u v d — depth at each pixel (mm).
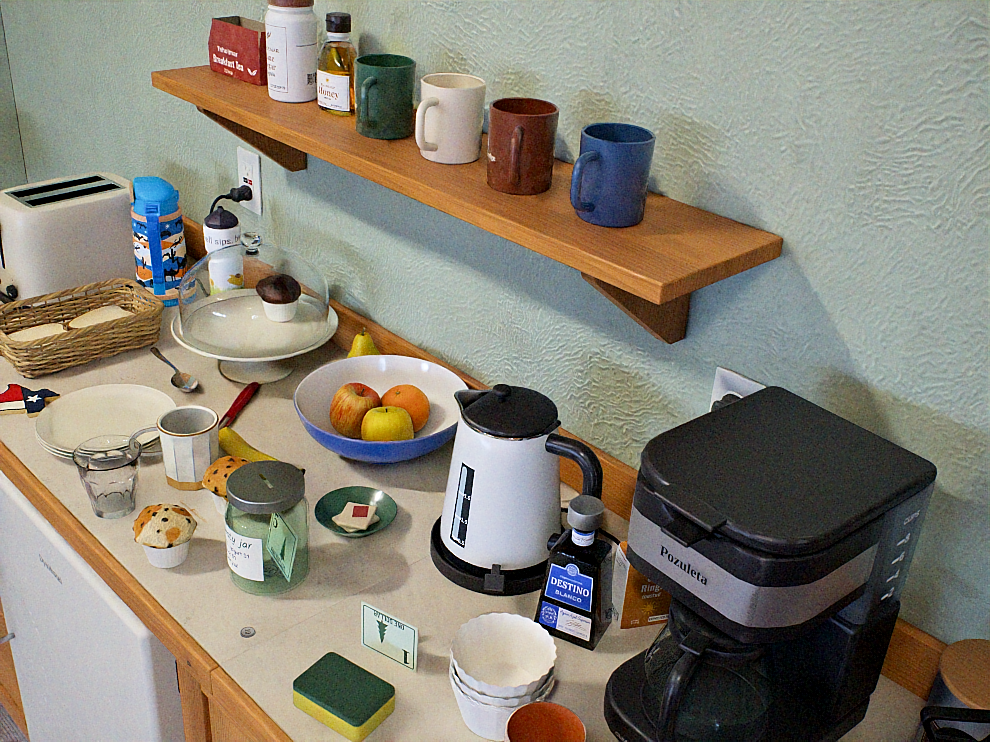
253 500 1236
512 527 1296
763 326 1244
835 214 1135
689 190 1264
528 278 1509
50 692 1722
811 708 1121
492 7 1407
